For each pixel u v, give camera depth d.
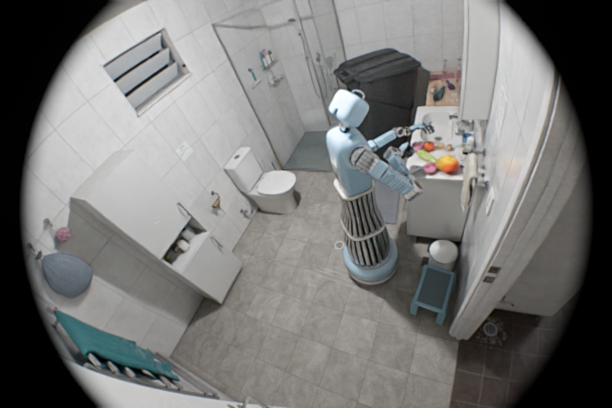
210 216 2.596
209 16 2.245
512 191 0.746
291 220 2.959
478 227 1.294
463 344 1.651
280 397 1.792
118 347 1.111
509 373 1.423
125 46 1.633
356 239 1.742
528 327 1.554
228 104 2.640
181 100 2.142
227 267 2.446
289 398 1.771
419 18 2.352
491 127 1.149
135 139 1.831
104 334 1.169
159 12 1.801
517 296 1.428
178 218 1.913
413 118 3.280
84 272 1.510
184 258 2.081
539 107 0.530
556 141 0.481
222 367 2.070
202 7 2.153
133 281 1.923
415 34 2.491
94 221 1.628
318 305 2.192
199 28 2.173
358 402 1.628
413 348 1.747
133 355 1.080
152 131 1.947
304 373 1.862
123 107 1.713
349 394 1.678
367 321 1.979
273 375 1.915
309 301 2.242
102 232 1.684
